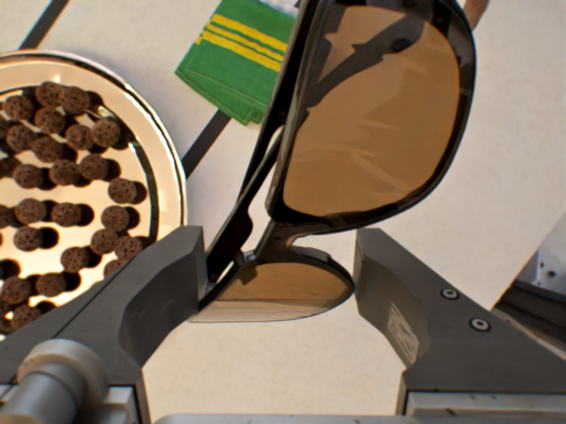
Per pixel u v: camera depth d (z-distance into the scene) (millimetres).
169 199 454
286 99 135
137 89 474
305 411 455
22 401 76
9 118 486
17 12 487
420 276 132
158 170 456
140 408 96
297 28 120
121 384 93
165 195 455
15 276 468
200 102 468
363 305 151
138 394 94
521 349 103
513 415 89
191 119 468
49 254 480
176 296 144
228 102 459
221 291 140
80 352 86
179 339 467
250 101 451
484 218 441
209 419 71
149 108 446
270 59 448
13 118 463
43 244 481
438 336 107
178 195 452
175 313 145
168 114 471
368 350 450
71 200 479
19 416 73
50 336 106
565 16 436
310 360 455
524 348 103
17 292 460
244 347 461
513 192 438
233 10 453
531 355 101
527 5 439
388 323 140
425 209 446
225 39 454
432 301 120
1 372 95
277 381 458
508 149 439
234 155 464
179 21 470
